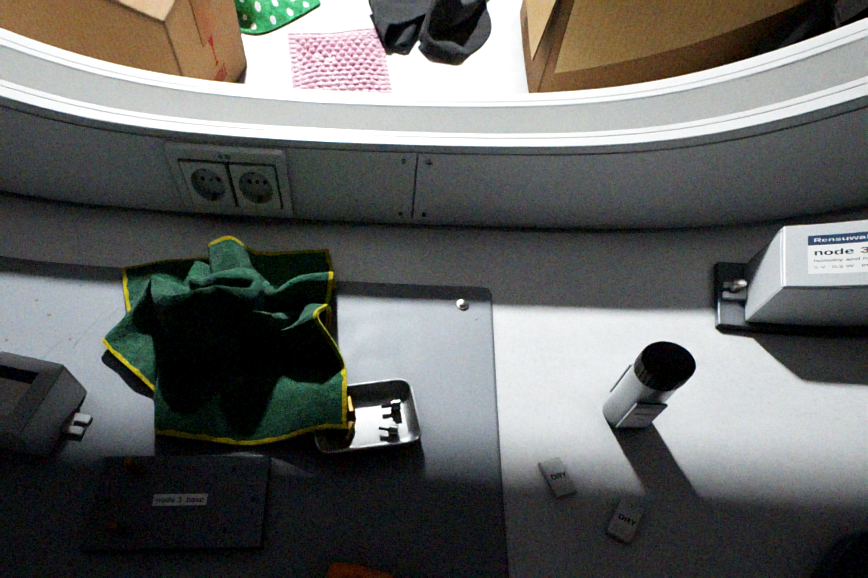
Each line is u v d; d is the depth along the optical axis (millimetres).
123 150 611
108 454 514
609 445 520
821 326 574
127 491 488
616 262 635
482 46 841
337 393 520
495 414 535
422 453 514
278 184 625
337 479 501
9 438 486
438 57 833
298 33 855
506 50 835
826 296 546
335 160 598
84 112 593
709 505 490
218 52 749
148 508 481
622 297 610
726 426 529
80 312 598
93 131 599
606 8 677
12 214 669
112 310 600
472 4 843
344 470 505
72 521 483
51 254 642
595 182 605
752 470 507
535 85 758
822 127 578
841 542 469
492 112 612
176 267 626
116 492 488
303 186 629
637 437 524
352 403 529
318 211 657
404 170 603
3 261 631
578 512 487
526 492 496
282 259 629
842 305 553
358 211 653
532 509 488
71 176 648
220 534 468
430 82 807
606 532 475
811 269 547
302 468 507
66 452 516
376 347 576
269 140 586
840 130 583
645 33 695
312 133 588
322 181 621
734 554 469
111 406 540
